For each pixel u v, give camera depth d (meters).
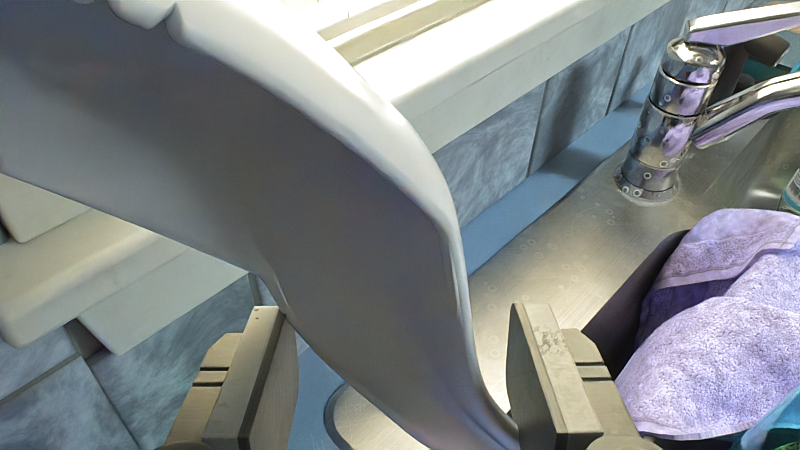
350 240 0.106
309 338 0.111
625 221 0.578
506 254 0.542
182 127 0.097
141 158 0.095
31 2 0.072
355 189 0.100
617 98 0.705
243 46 0.060
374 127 0.076
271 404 0.098
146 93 0.091
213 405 0.094
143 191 0.095
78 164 0.087
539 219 0.577
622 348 0.674
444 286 0.093
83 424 0.325
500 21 0.397
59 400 0.304
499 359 0.462
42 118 0.083
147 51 0.086
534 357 0.099
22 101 0.080
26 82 0.080
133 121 0.092
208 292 0.337
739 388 0.417
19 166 0.081
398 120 0.086
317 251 0.109
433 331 0.100
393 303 0.105
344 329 0.109
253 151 0.104
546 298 0.506
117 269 0.244
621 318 0.595
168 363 0.352
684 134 0.548
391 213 0.098
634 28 0.634
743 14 0.488
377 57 0.357
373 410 0.428
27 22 0.074
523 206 0.595
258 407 0.089
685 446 0.412
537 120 0.567
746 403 0.418
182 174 0.100
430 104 0.353
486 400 0.103
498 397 0.438
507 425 0.108
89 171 0.089
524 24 0.396
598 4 0.454
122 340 0.307
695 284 0.592
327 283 0.109
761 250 0.514
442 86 0.353
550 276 0.524
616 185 0.615
